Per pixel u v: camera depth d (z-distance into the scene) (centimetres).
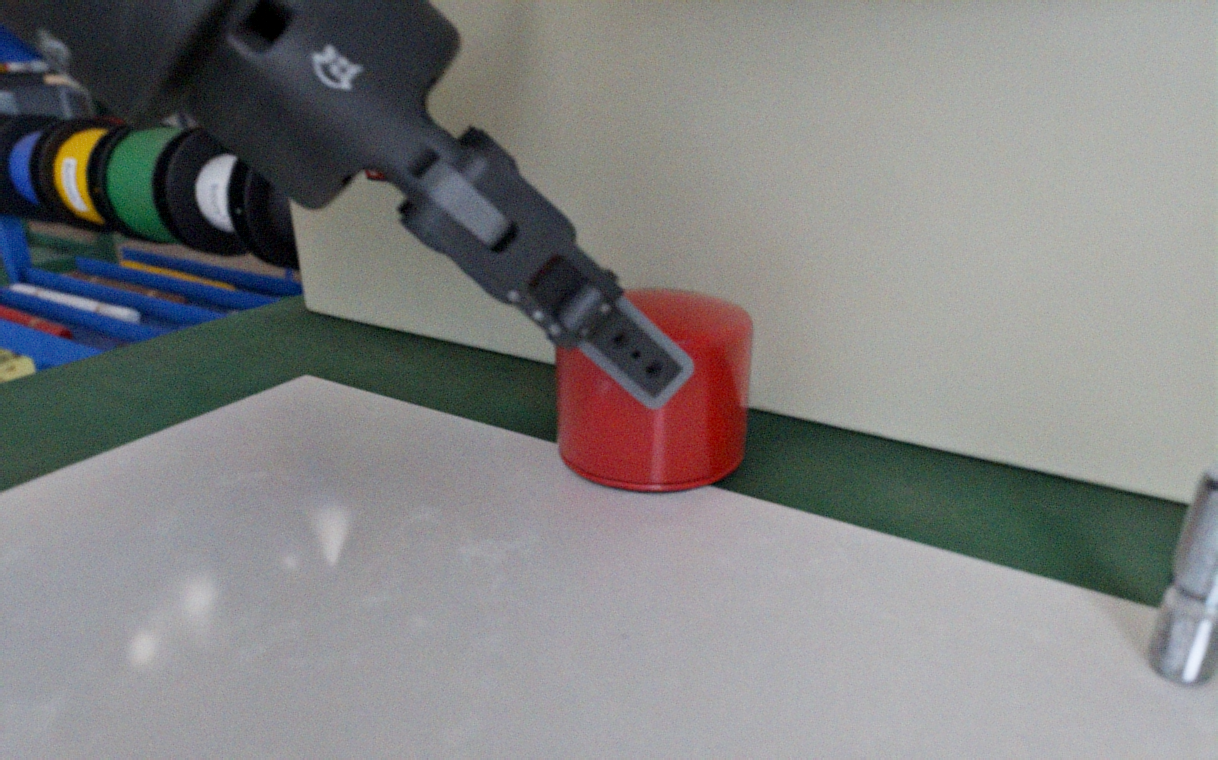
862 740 20.0
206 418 37.4
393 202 45.2
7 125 157.0
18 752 19.8
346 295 49.8
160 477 32.3
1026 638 23.3
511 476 32.2
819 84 31.5
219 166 131.1
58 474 32.6
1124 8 26.0
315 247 49.8
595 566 26.7
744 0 32.0
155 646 23.3
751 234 35.0
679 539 28.1
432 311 46.4
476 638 23.5
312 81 22.7
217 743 20.0
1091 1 26.4
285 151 23.9
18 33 22.2
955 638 23.3
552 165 39.0
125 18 20.5
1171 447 29.5
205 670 22.3
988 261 30.5
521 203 22.3
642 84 35.3
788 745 19.9
